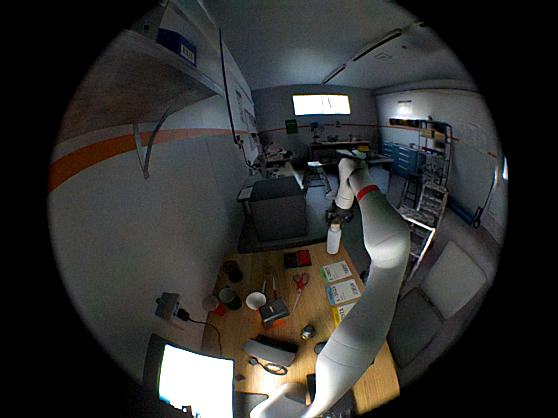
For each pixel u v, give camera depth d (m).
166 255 0.381
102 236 0.146
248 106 2.932
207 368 0.127
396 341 0.290
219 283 0.654
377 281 0.191
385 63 1.410
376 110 3.913
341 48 1.340
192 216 0.607
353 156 2.328
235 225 1.209
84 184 0.098
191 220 0.593
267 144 4.532
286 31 0.991
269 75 2.706
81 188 0.088
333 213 0.610
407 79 1.695
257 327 0.429
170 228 0.438
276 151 3.659
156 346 0.075
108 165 0.179
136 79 0.089
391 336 0.339
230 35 0.913
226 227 1.005
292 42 1.300
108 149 0.170
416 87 1.580
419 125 1.991
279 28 0.913
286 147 4.600
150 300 0.234
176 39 0.098
